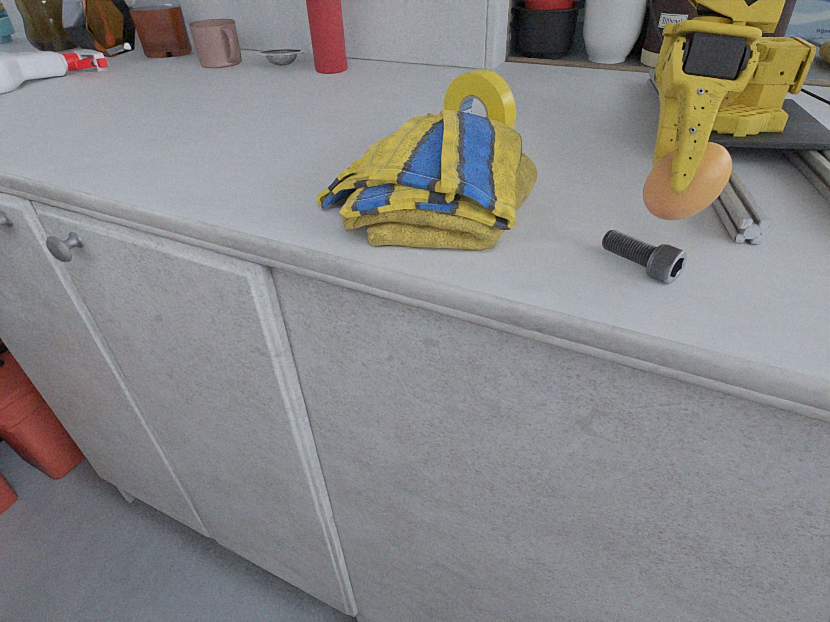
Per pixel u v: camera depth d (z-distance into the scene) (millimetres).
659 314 332
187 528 1204
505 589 629
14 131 671
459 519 581
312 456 630
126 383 764
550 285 361
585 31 798
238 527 906
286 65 885
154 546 1173
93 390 834
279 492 724
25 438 1205
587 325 330
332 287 449
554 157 534
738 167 498
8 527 1223
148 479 990
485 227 379
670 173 332
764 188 462
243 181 518
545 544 531
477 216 372
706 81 307
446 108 552
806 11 875
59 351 801
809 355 298
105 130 658
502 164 398
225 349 557
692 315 330
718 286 353
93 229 539
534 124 612
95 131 657
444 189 356
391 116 655
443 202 369
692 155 310
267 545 890
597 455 420
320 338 501
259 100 732
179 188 512
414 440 529
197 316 543
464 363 428
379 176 387
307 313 487
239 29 971
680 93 318
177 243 492
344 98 723
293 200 481
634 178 488
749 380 299
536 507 500
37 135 655
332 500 707
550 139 573
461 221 376
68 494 1287
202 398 658
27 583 1118
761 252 383
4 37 1150
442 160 372
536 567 565
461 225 377
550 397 406
